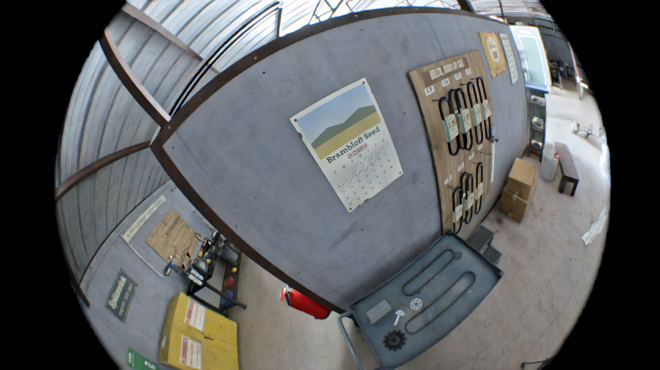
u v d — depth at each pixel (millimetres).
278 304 2041
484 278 592
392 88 591
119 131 639
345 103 559
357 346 1214
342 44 469
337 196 701
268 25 1771
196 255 2534
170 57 741
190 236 2643
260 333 1714
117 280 641
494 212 1451
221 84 404
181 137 416
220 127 460
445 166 835
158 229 1895
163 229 2017
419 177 817
